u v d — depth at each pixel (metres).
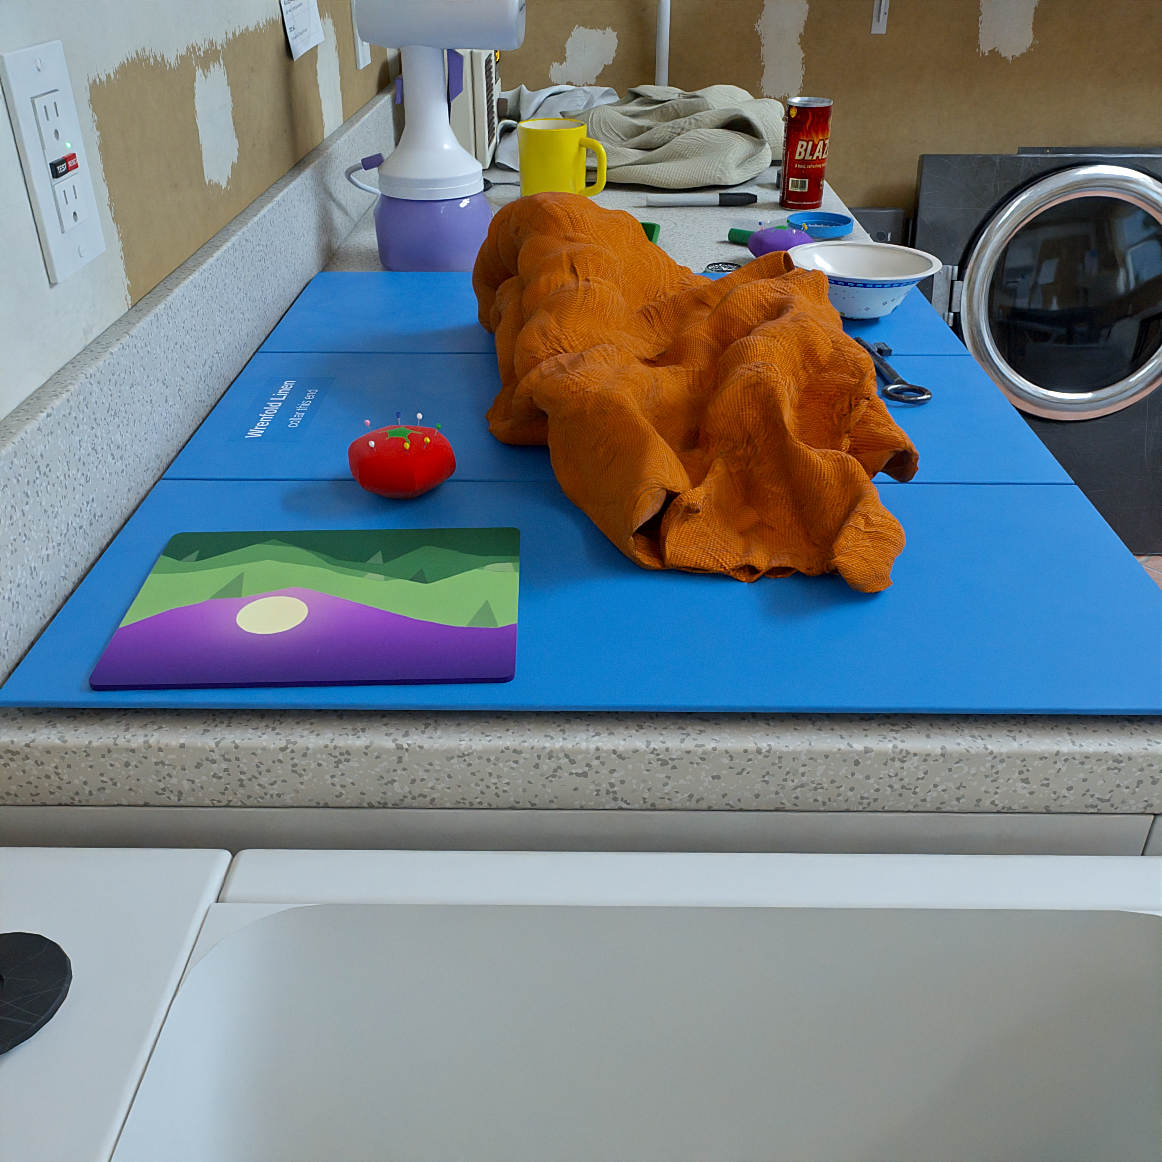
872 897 0.483
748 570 0.611
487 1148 0.554
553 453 0.661
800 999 0.504
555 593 0.594
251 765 0.512
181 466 0.726
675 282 0.845
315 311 0.998
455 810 0.526
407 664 0.533
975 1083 0.529
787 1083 0.530
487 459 0.736
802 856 0.504
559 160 1.318
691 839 0.533
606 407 0.628
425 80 1.069
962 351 0.912
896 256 0.997
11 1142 0.387
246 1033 0.488
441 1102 0.539
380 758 0.510
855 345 0.673
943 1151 0.552
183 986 0.444
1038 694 0.519
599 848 0.536
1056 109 2.259
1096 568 0.617
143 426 0.700
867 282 0.911
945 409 0.808
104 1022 0.429
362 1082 0.532
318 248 1.131
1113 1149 0.533
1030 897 0.483
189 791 0.521
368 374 0.867
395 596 0.585
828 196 1.439
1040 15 2.173
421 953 0.493
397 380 0.856
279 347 0.918
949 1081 0.528
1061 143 2.291
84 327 0.661
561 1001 0.506
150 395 0.711
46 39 0.614
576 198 0.810
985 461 0.734
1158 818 0.526
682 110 1.537
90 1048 0.419
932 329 0.958
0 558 0.534
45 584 0.577
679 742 0.508
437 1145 0.553
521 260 0.795
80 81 0.654
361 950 0.492
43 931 0.466
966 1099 0.534
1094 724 0.520
